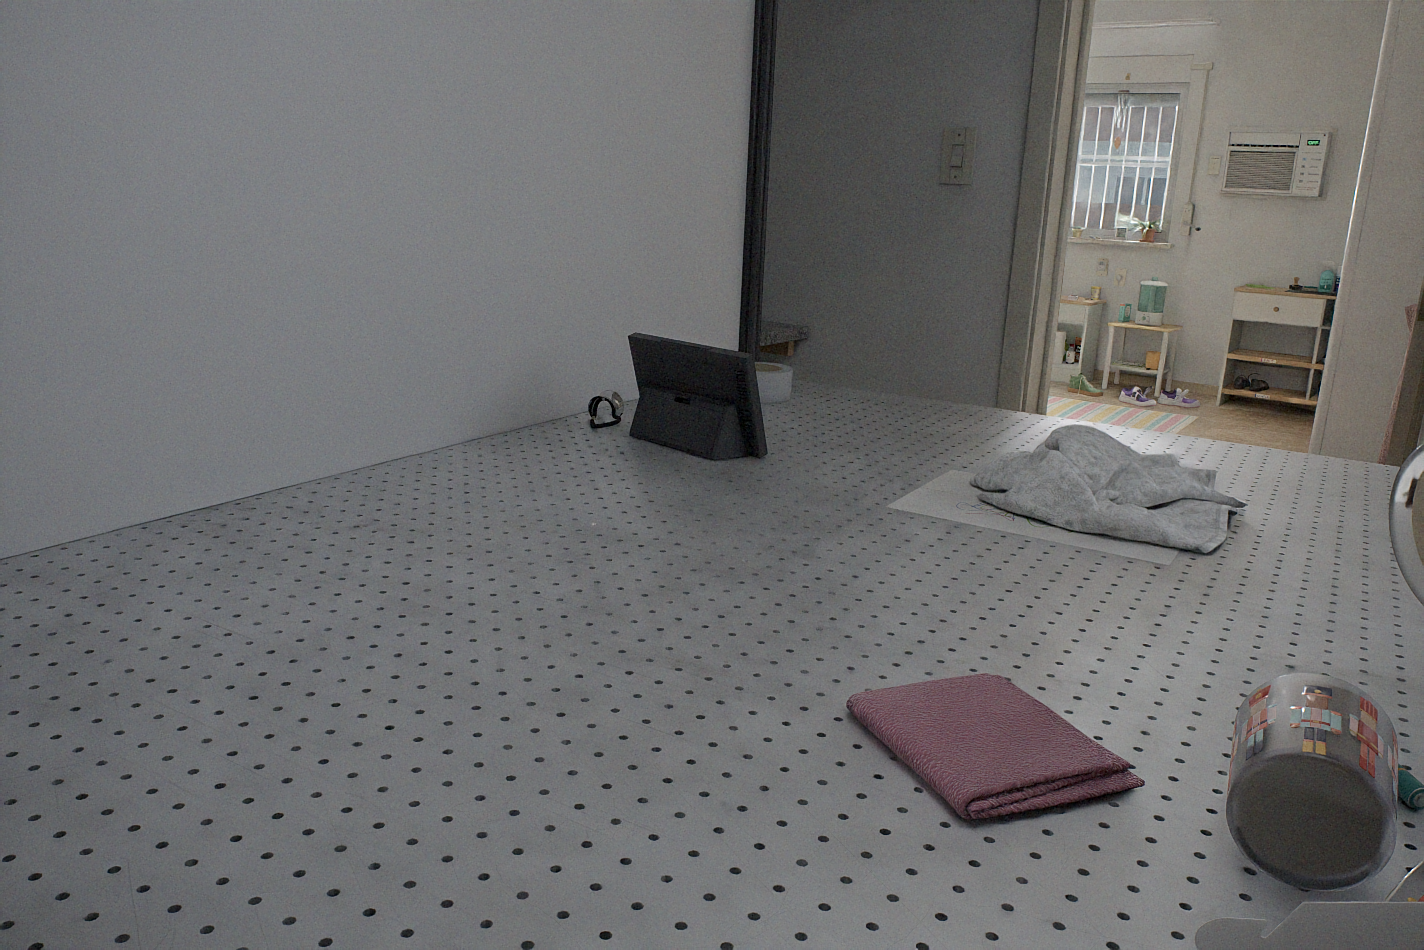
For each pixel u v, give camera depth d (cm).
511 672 74.2
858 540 105.5
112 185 93.4
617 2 148.7
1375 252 290.6
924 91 226.8
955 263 229.7
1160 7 673.8
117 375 96.8
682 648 79.2
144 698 68.2
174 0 95.2
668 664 76.5
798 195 249.8
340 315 117.3
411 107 120.7
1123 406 647.3
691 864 54.0
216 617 81.0
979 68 218.8
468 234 131.9
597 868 53.3
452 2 123.2
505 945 47.6
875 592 92.0
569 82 143.0
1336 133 627.7
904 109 230.2
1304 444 563.5
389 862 53.0
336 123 112.5
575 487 119.6
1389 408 295.4
